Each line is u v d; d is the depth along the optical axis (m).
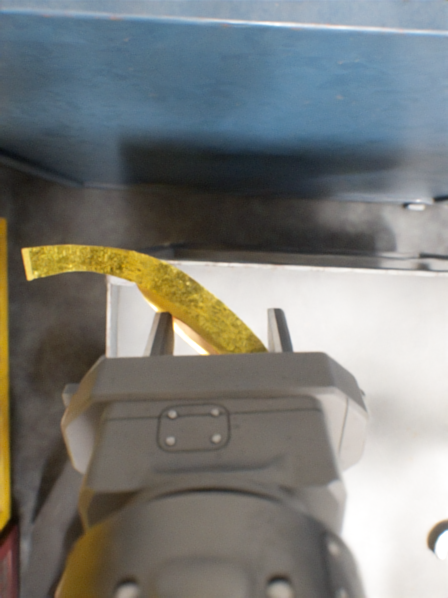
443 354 0.468
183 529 0.117
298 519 0.125
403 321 0.463
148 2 0.246
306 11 0.248
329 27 0.249
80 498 0.154
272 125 0.517
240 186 1.158
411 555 0.496
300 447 0.160
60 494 1.204
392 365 0.469
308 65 0.335
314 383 0.183
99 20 0.250
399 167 0.763
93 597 0.112
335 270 0.426
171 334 0.255
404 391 0.473
